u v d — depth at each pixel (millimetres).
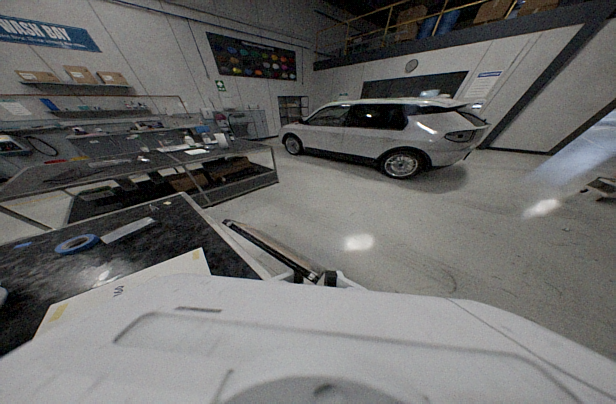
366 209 2049
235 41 4211
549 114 3454
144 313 64
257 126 5934
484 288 1159
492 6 3425
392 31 7739
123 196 1939
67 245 669
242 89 4948
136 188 2091
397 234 1650
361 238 1613
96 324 57
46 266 593
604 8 2533
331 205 2148
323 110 3114
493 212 1935
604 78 2887
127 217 850
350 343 58
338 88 5961
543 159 3562
